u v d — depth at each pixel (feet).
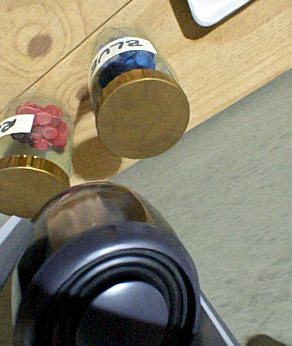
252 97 1.073
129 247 0.226
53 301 0.214
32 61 0.765
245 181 0.879
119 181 1.271
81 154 1.102
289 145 0.860
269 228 0.752
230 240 0.798
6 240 0.214
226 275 0.749
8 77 0.786
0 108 0.858
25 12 0.668
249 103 1.064
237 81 0.986
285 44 0.908
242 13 0.792
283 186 0.796
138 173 1.222
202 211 0.911
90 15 0.706
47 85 0.832
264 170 0.862
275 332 0.616
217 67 0.920
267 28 0.847
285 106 0.954
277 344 0.602
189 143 1.136
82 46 0.763
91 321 0.215
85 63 0.804
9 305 0.795
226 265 0.764
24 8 0.661
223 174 0.946
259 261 0.720
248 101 1.073
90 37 0.750
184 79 0.928
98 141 1.067
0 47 0.718
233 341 0.250
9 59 0.747
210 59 0.889
